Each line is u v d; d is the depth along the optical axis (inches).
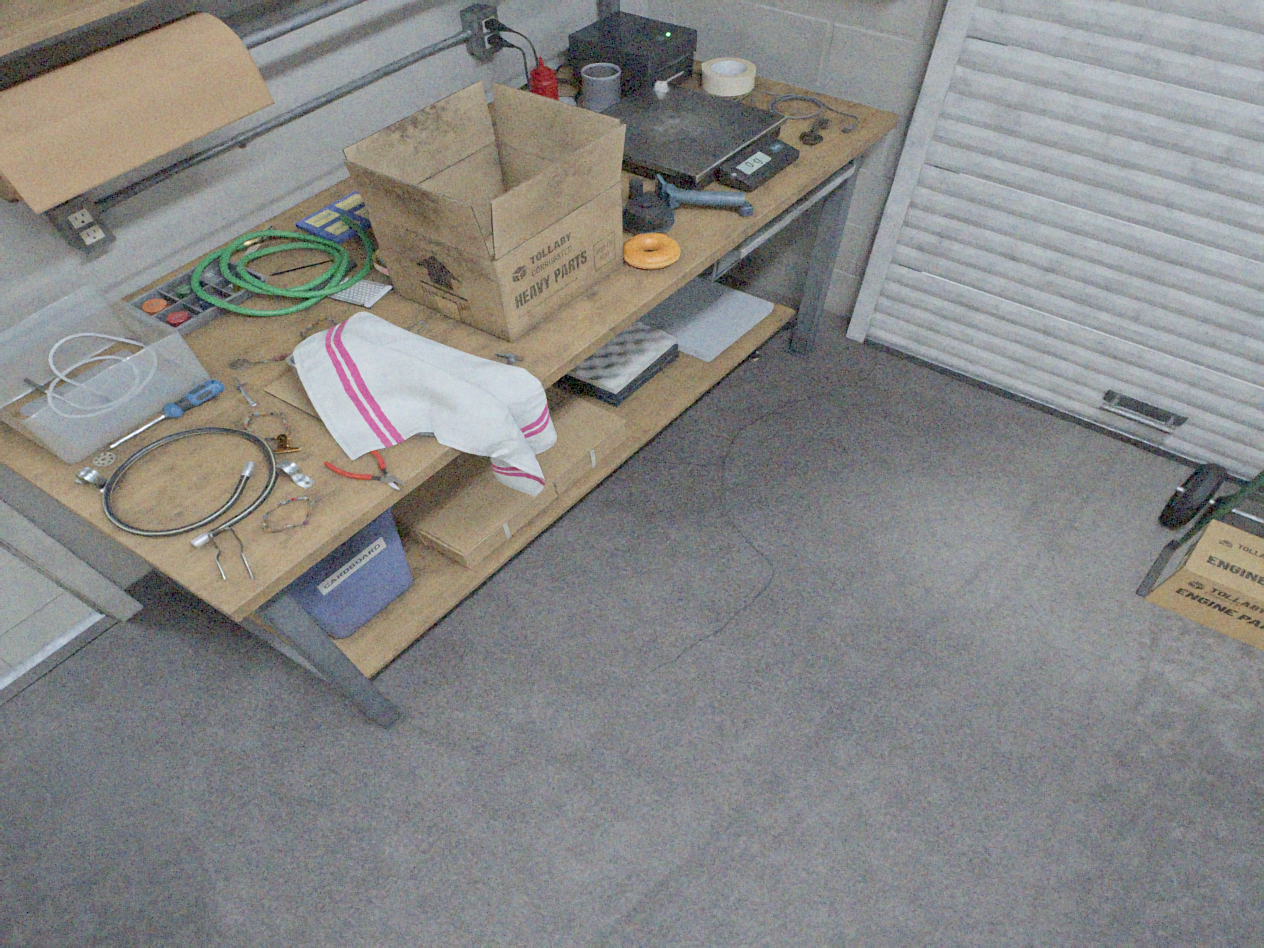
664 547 89.67
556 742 77.10
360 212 69.56
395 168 56.62
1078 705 77.91
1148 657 80.62
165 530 50.61
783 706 78.66
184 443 55.38
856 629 83.29
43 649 83.90
